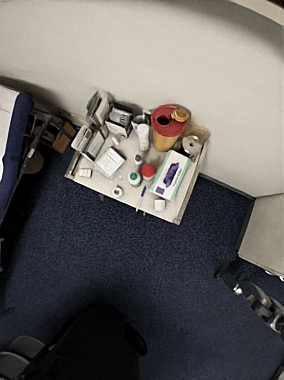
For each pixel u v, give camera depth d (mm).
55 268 1403
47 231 1442
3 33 496
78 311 1358
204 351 1334
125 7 333
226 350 1337
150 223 1481
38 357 739
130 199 845
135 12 342
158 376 1284
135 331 1352
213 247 1470
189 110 717
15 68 773
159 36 400
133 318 1369
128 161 867
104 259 1432
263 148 726
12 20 423
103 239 1453
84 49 531
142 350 1153
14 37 516
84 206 1481
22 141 810
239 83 456
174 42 405
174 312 1387
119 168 862
